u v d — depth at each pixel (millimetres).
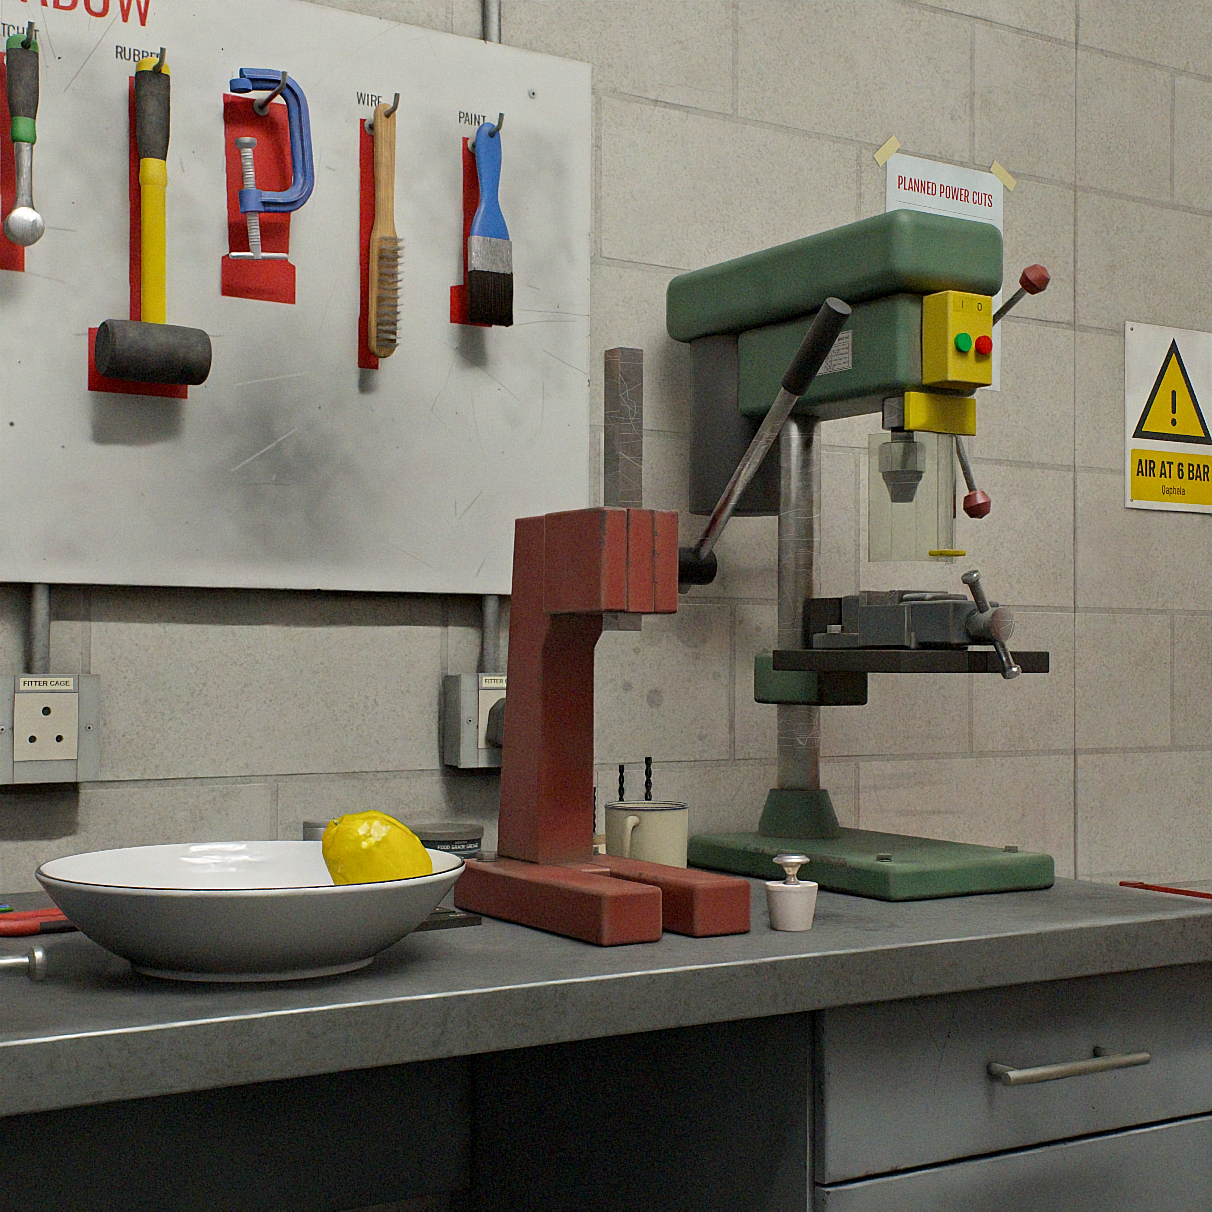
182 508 1836
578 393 2092
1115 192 2628
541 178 2071
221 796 1887
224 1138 1825
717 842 1960
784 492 2011
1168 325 2684
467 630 2045
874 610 1849
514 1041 1285
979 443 2476
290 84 1860
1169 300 2686
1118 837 2606
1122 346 2630
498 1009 1279
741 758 2248
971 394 1862
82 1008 1201
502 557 2034
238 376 1871
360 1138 1904
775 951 1440
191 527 1841
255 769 1907
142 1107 1781
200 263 1852
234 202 1872
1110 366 2616
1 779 1724
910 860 1772
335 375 1929
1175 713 2676
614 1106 1734
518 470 2047
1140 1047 1674
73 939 1485
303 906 1244
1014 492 2509
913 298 1817
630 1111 1710
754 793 2258
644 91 2190
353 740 1968
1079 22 2594
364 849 1396
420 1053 1246
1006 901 1743
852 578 2350
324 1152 1882
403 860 1409
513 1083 1898
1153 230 2670
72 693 1761
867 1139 1497
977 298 1806
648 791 2025
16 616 1779
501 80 2046
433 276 1994
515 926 1562
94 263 1794
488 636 2032
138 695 1842
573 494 2086
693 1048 1626
